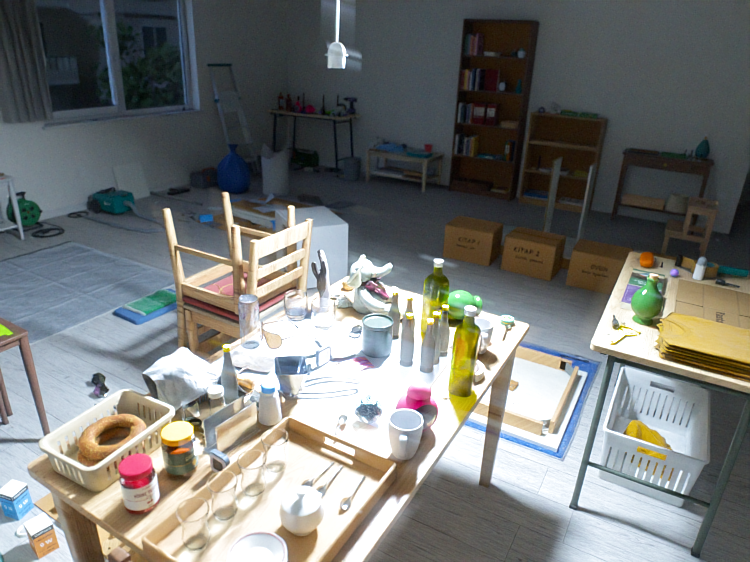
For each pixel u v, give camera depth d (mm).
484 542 1993
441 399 1547
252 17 7070
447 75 6741
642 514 2135
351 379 1576
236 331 2574
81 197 5599
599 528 2066
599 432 2605
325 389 1571
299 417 1448
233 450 1319
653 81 5641
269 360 1696
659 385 2998
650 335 1927
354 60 7313
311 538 1083
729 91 5328
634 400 2666
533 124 6253
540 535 2029
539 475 2324
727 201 5652
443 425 1440
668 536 2035
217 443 1276
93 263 4300
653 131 5795
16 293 3747
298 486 1121
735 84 5284
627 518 2114
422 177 6898
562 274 4471
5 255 4398
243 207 5534
